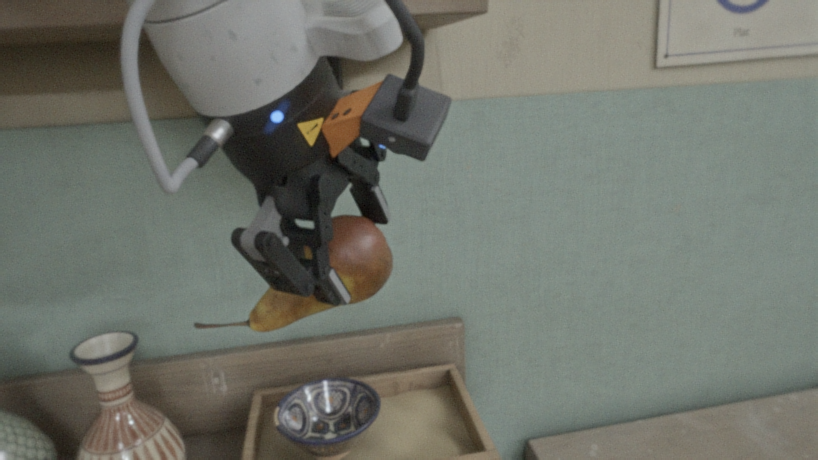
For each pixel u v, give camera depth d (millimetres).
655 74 670
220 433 656
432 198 653
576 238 706
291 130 279
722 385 824
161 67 561
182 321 634
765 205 750
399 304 682
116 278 606
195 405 644
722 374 818
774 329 814
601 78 658
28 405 605
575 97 654
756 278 781
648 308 758
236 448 629
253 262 316
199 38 238
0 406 600
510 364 739
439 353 690
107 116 564
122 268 605
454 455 547
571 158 674
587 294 733
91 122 562
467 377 731
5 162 553
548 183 677
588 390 777
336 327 674
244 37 242
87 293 604
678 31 656
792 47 692
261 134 275
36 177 563
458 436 583
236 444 635
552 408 773
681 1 646
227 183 602
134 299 616
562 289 723
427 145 260
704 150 708
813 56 706
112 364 487
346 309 670
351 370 672
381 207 408
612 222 710
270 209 310
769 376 837
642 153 691
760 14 671
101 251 595
